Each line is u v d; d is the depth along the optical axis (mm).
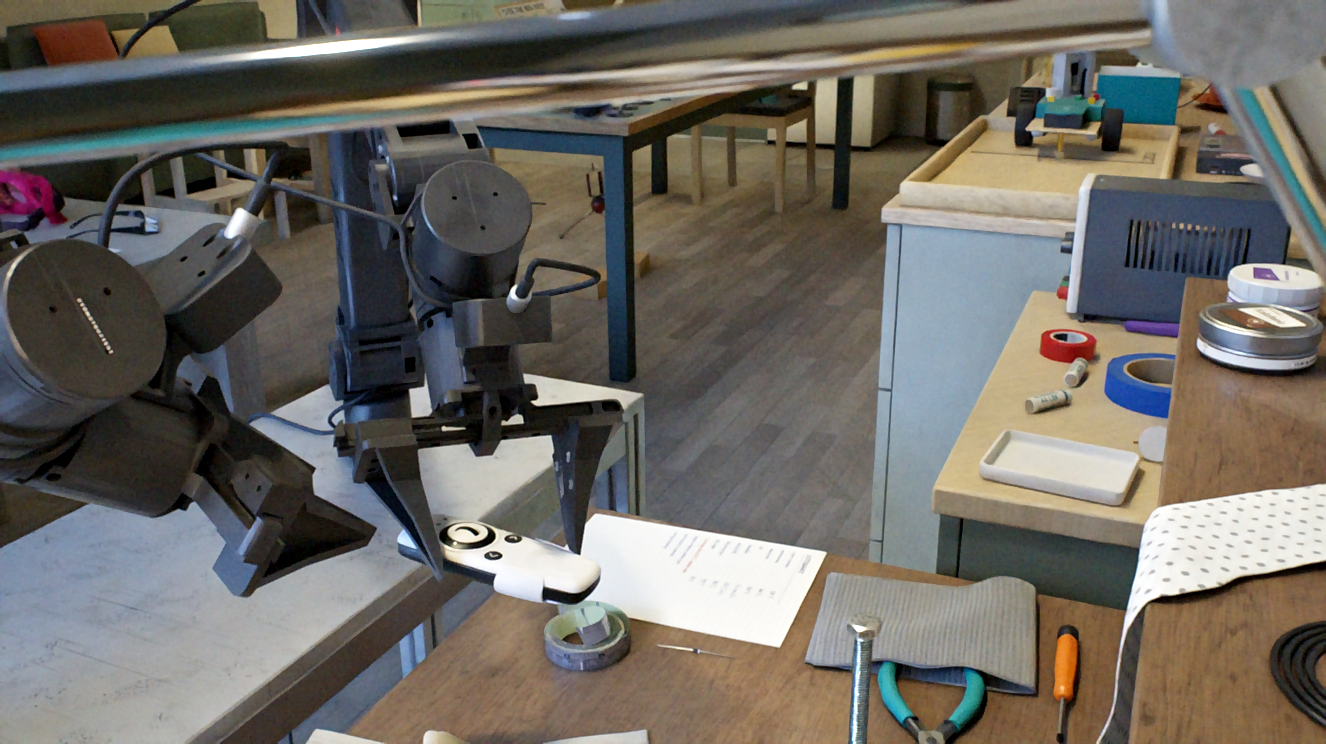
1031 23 161
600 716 822
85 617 888
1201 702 390
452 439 710
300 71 161
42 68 165
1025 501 983
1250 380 652
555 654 876
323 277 4521
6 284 420
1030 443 1074
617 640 882
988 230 1549
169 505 531
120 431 504
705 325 3963
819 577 990
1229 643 421
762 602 953
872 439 3105
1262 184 1575
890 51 162
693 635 913
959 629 885
